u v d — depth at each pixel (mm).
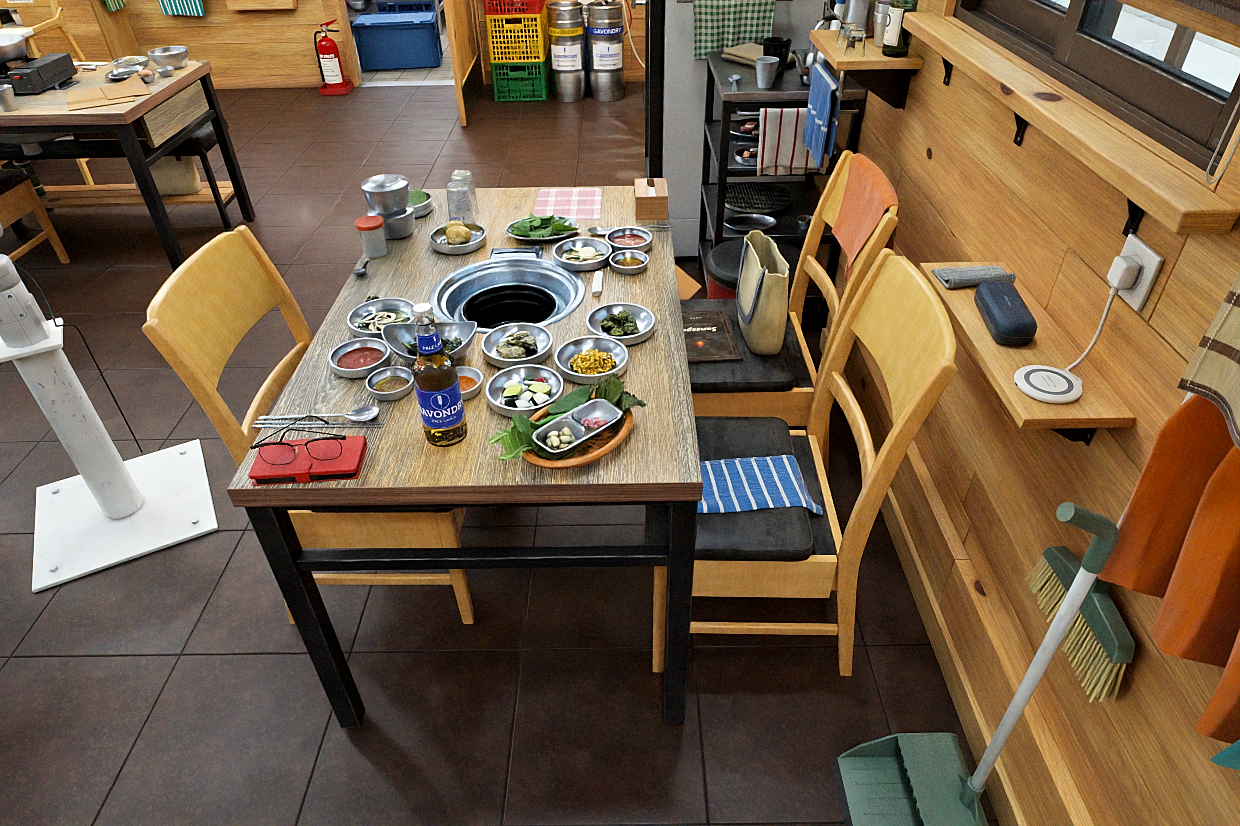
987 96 1591
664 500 1228
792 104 2387
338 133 4791
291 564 1337
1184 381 625
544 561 1347
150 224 3760
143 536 2108
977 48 1573
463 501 1227
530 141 4618
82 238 3647
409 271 1775
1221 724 880
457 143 4611
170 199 3653
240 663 1802
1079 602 1077
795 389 1979
